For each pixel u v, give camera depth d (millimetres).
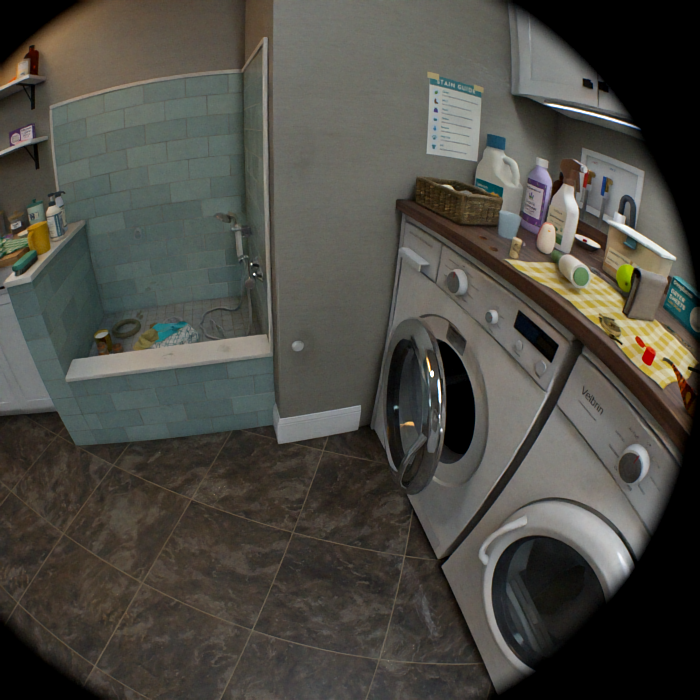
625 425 386
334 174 985
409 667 732
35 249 1125
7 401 1447
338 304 1241
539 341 597
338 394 1481
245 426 1611
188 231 1742
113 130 1346
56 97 1145
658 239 665
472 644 757
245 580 1033
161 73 1252
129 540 1117
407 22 716
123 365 1325
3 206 1355
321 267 1149
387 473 1411
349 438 1575
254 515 1257
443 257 902
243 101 1418
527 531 573
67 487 1270
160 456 1468
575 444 510
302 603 965
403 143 961
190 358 1367
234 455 1494
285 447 1536
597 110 570
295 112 856
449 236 828
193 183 1610
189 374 1388
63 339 1279
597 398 454
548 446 586
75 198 1478
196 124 1444
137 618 859
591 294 557
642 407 353
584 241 860
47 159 1317
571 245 761
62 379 1260
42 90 1090
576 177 658
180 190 1613
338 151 946
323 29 714
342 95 847
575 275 522
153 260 1780
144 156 1468
